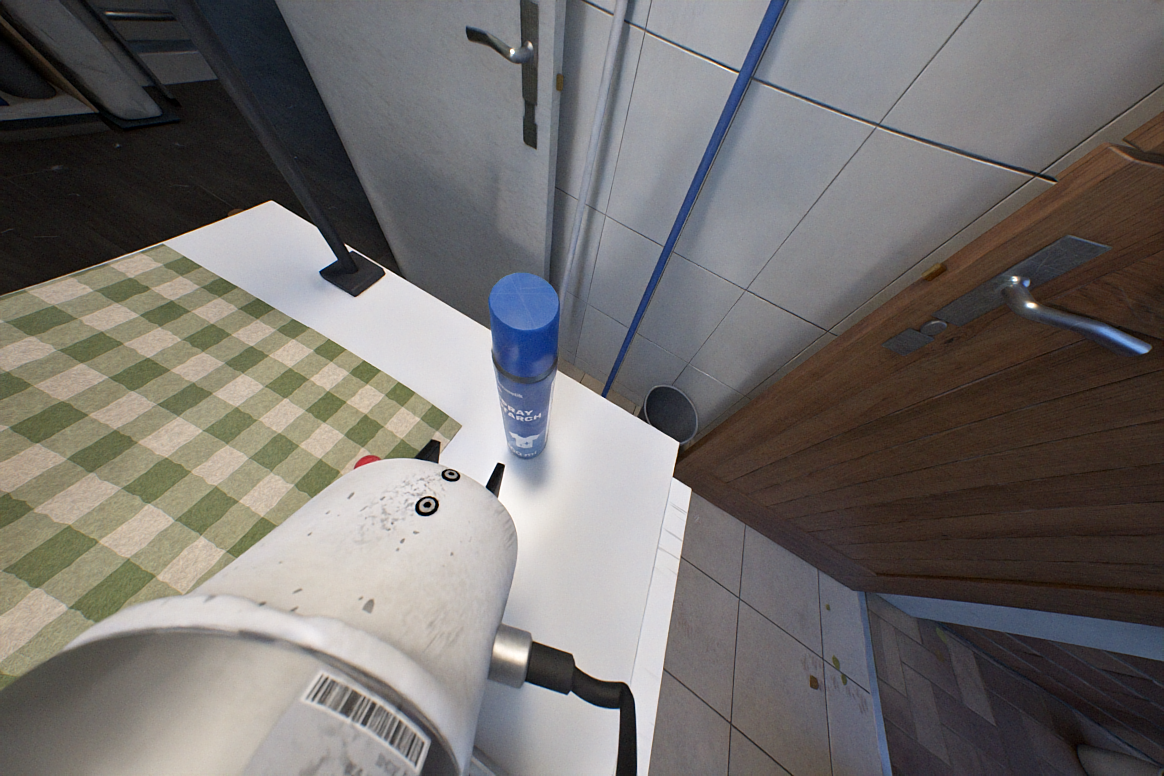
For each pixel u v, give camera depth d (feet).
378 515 0.247
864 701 3.441
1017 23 1.443
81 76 5.117
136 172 5.109
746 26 1.737
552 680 0.261
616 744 0.820
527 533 1.018
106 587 0.803
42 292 1.122
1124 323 1.362
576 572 0.989
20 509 0.850
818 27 1.638
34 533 0.830
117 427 0.964
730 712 3.143
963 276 1.433
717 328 3.078
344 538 0.226
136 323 1.123
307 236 1.479
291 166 1.041
